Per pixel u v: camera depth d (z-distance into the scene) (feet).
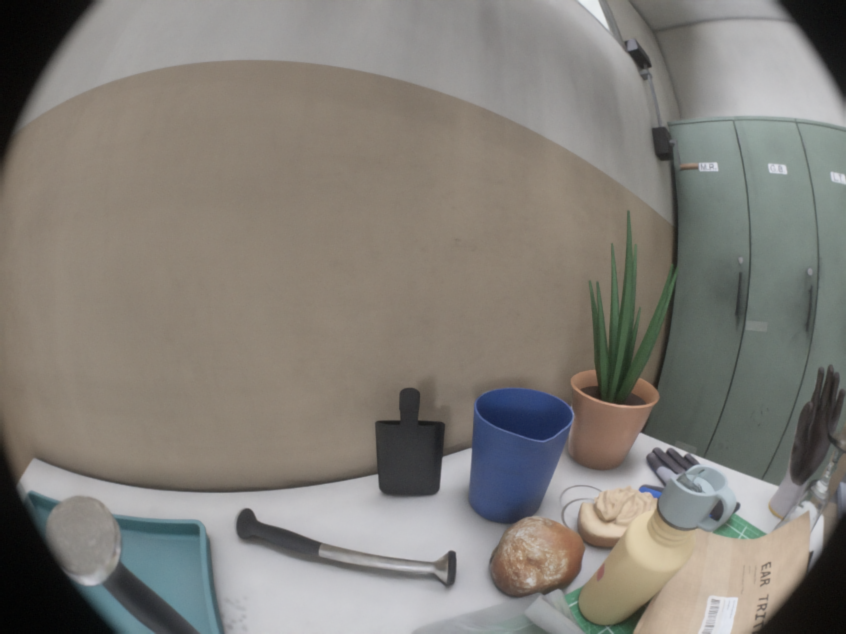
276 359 0.978
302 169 0.919
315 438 1.091
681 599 0.291
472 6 1.098
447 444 1.456
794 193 1.162
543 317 1.674
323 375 1.080
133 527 0.367
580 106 1.659
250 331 0.915
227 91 0.686
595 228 1.863
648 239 2.470
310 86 0.851
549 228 1.597
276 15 0.660
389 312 1.185
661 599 0.327
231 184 0.795
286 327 0.984
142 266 0.652
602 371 1.292
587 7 1.834
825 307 0.895
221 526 0.662
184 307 0.769
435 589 0.613
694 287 2.771
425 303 1.262
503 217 1.409
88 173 0.404
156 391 0.717
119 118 0.430
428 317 1.280
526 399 1.189
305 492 1.010
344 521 0.889
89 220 0.462
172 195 0.677
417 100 1.082
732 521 0.495
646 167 2.363
